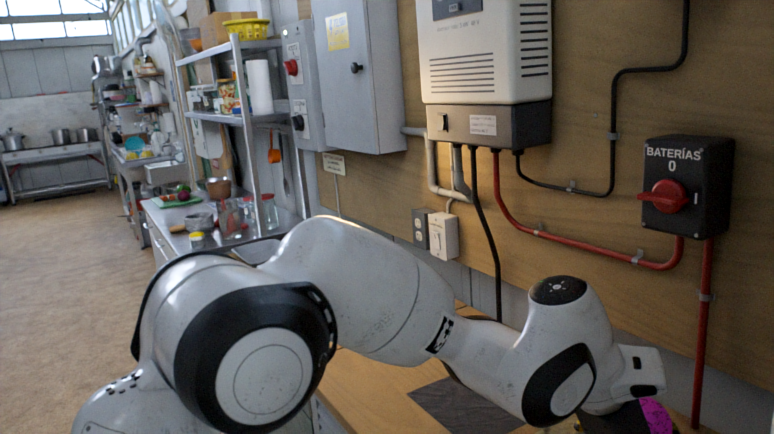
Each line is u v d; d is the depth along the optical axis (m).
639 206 0.995
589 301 0.644
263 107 2.326
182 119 5.016
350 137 1.736
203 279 0.420
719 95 0.832
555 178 1.161
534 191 1.224
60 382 3.093
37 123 9.117
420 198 1.652
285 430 1.641
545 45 1.064
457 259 1.544
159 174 5.124
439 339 0.514
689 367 1.047
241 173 3.742
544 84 1.081
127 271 4.952
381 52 1.556
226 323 0.358
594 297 0.653
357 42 1.572
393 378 1.214
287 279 0.434
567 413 0.630
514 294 1.464
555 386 0.611
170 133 5.394
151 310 0.441
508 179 1.291
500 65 1.057
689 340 0.959
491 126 1.127
